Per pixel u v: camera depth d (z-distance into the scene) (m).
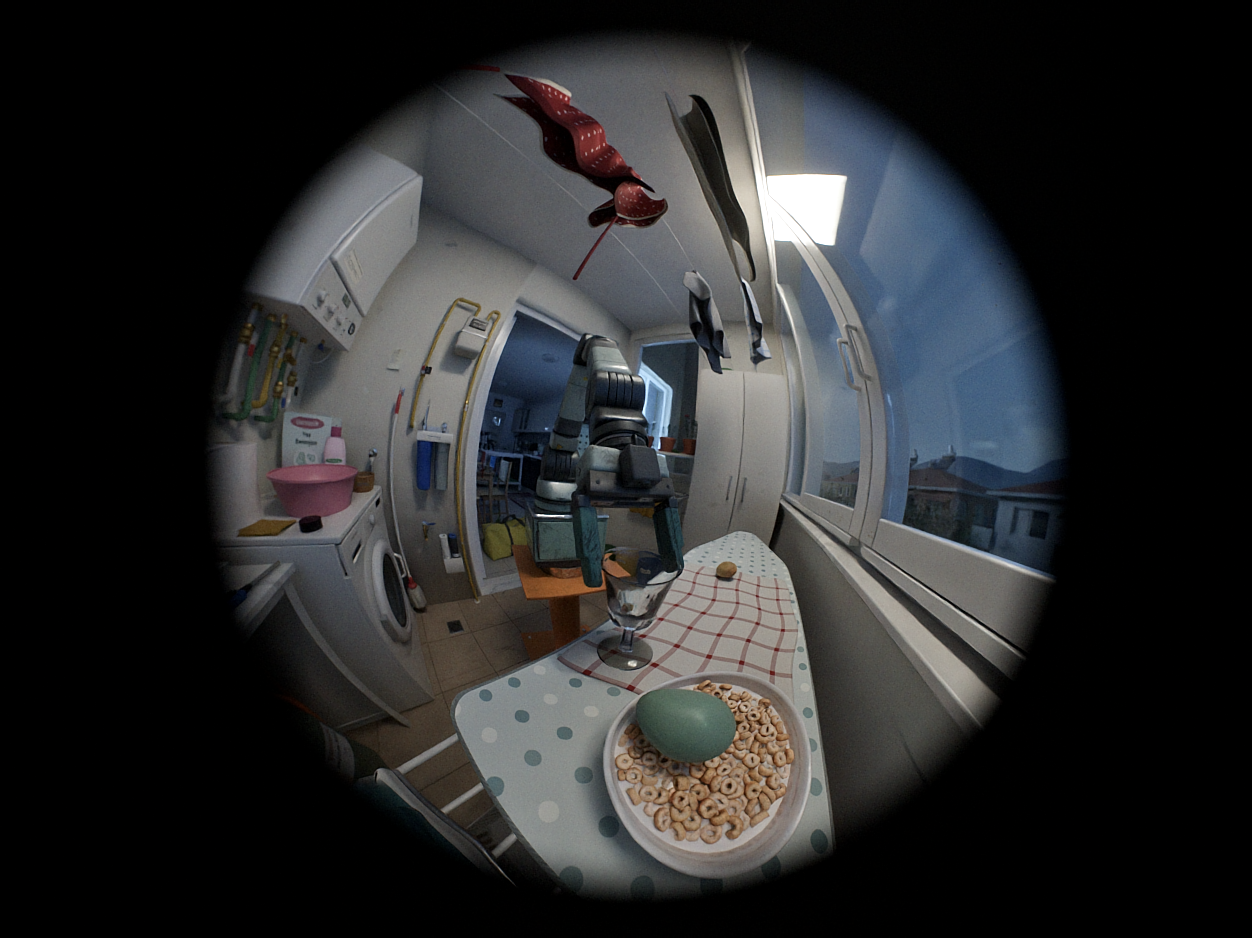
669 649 0.197
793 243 0.195
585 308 1.438
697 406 1.702
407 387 0.444
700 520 1.243
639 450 0.200
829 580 0.228
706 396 1.259
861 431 0.205
